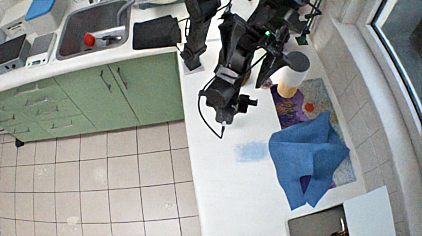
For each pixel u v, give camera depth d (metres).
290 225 0.748
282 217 0.777
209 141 0.907
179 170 1.770
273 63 0.491
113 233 1.556
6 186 1.667
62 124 1.602
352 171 0.834
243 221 0.778
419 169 0.573
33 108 1.359
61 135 1.745
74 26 1.318
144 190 1.705
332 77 0.987
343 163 0.851
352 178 0.822
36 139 1.737
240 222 0.776
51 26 1.175
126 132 1.907
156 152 1.832
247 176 0.847
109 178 1.742
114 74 1.252
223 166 0.865
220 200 0.812
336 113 0.946
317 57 1.075
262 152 0.884
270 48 0.494
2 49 1.062
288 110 0.955
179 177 1.747
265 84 0.969
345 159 0.857
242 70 0.604
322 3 0.879
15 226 1.510
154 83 1.386
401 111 0.659
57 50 1.138
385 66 0.713
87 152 1.833
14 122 1.451
